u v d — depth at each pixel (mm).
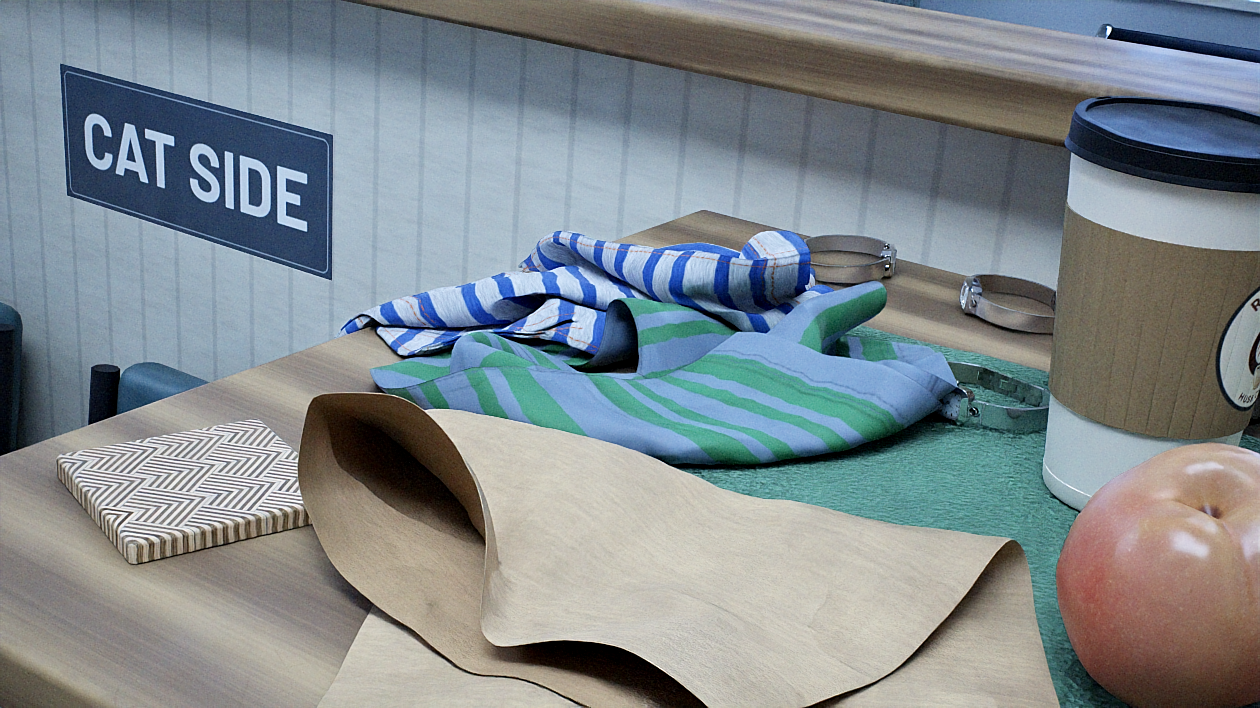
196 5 1224
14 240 1428
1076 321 606
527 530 555
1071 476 625
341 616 520
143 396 1273
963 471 655
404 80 1127
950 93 856
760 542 559
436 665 494
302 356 723
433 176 1135
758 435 644
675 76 1002
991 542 545
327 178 1192
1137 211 573
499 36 1071
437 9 1036
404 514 567
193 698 472
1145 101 633
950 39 907
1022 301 870
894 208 941
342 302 1218
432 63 1109
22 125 1380
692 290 749
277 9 1178
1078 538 488
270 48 1192
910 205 935
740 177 994
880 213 947
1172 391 591
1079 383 610
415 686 479
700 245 813
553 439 593
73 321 1410
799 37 898
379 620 515
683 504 578
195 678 481
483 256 1127
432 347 705
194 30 1232
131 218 1331
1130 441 604
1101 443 610
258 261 1258
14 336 1371
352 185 1181
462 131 1109
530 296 774
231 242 1269
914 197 932
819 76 896
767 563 549
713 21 926
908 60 865
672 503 576
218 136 1247
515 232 1106
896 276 895
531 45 1058
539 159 1078
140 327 1361
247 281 1271
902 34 911
